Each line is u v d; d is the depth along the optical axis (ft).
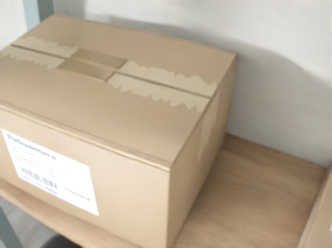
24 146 1.096
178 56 1.251
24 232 2.304
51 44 1.312
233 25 1.375
